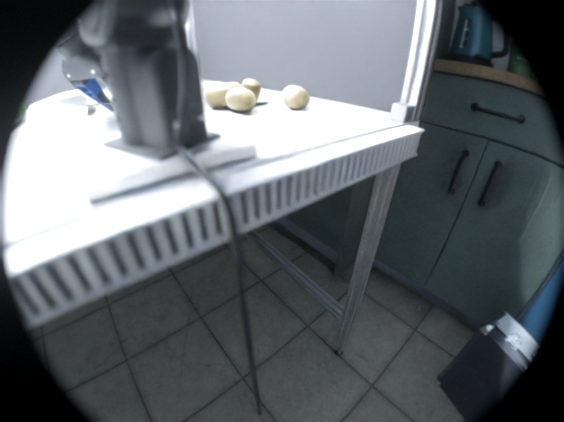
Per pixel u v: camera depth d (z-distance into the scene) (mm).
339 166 277
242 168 227
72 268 140
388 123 382
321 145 284
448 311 973
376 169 329
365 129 345
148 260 172
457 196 753
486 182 673
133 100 195
